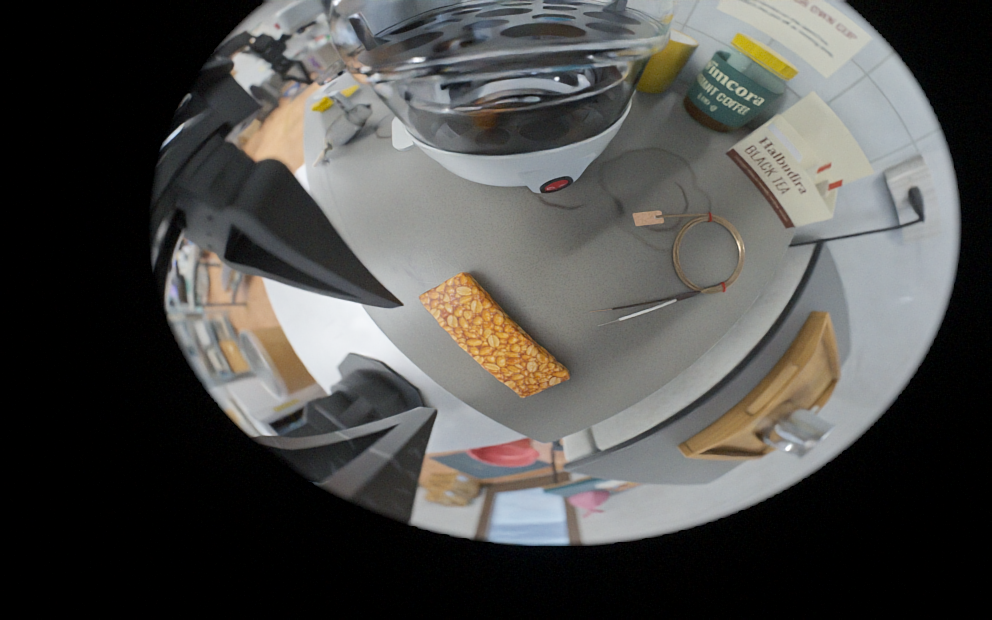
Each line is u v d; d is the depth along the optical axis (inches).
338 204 6.11
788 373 4.31
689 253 6.22
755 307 7.83
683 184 6.82
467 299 5.10
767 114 6.45
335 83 8.44
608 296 5.82
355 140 6.86
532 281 5.85
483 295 5.23
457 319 4.95
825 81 2.38
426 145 3.77
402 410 7.47
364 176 6.43
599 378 5.13
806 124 4.45
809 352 3.74
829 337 4.17
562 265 6.00
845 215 5.58
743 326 7.37
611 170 6.79
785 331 5.27
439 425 8.11
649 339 5.51
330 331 9.46
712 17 3.62
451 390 4.75
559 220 6.31
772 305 6.92
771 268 6.20
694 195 6.74
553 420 4.58
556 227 6.25
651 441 3.96
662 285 5.95
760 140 5.46
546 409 4.73
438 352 5.12
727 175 7.08
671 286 5.95
